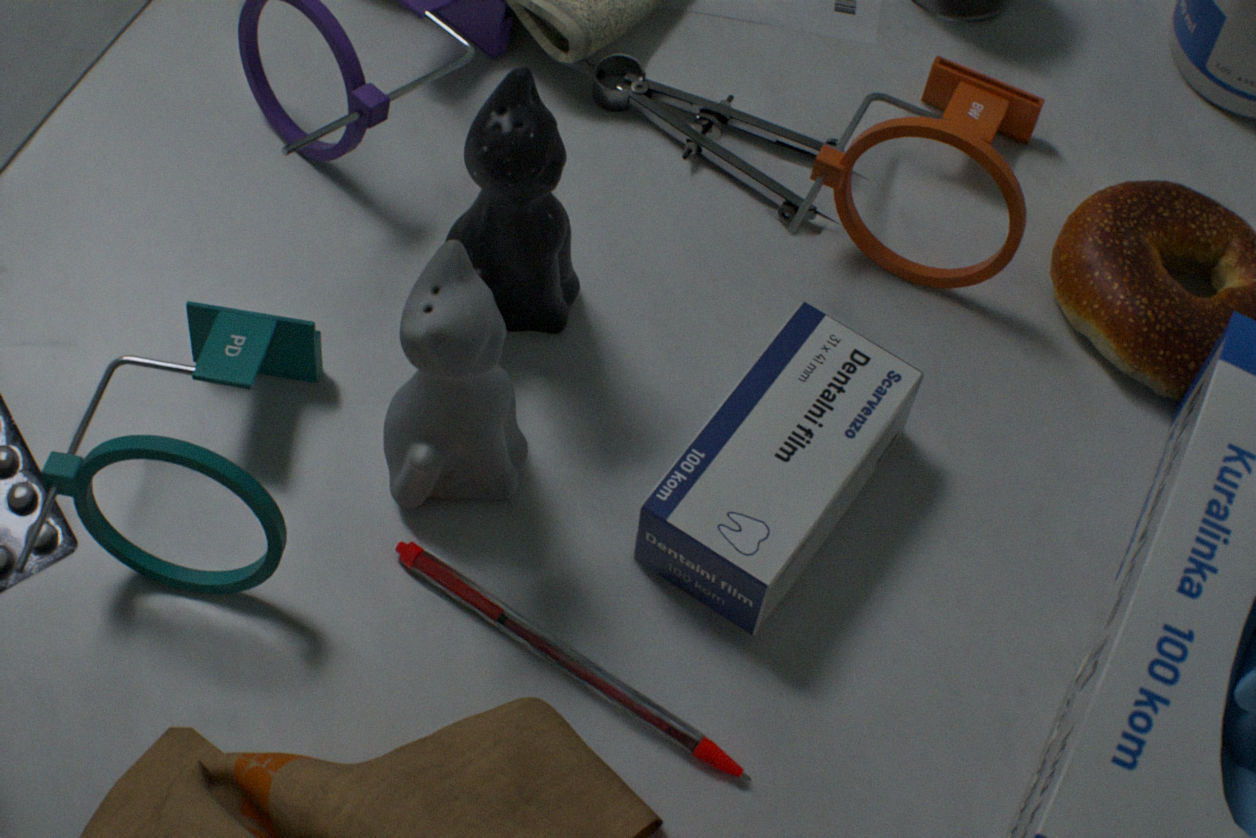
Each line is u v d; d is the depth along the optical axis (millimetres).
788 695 574
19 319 634
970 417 632
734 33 721
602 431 622
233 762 502
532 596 588
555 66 707
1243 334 572
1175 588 522
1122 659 510
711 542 557
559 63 708
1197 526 534
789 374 590
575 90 701
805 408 584
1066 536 609
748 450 575
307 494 603
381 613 582
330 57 705
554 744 542
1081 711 513
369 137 684
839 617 589
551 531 601
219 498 601
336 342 635
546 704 563
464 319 520
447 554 594
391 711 565
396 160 678
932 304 656
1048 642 588
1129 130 707
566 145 686
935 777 561
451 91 698
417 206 668
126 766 549
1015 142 699
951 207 680
